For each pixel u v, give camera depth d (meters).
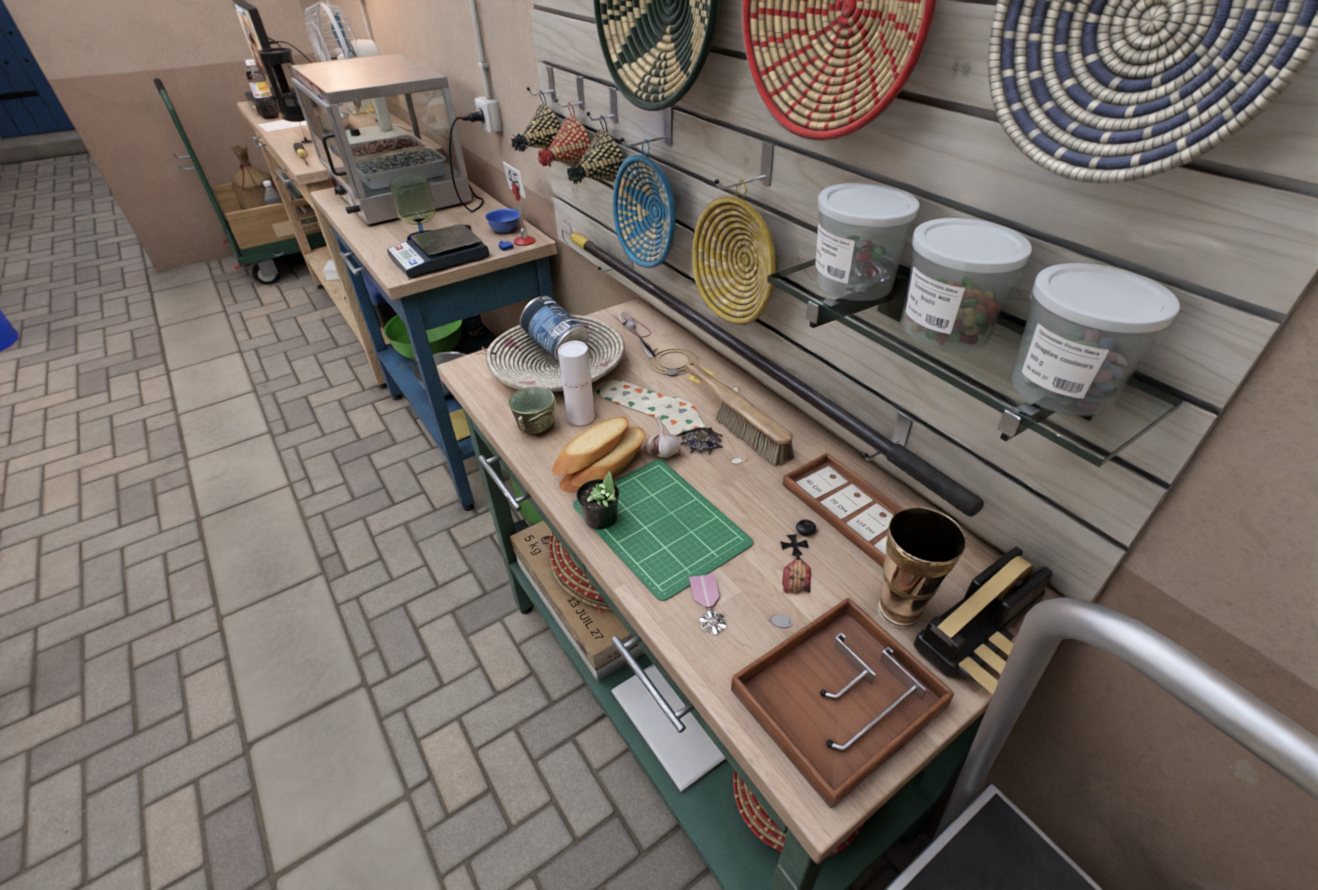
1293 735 0.325
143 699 1.691
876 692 0.790
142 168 3.351
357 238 1.860
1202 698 0.348
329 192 2.150
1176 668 0.356
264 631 1.844
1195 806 0.863
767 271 1.048
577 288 1.867
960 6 0.706
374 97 1.753
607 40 1.132
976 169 0.760
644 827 1.450
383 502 2.233
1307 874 0.775
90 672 1.751
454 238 1.732
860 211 0.775
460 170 1.983
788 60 0.855
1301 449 0.624
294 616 1.882
